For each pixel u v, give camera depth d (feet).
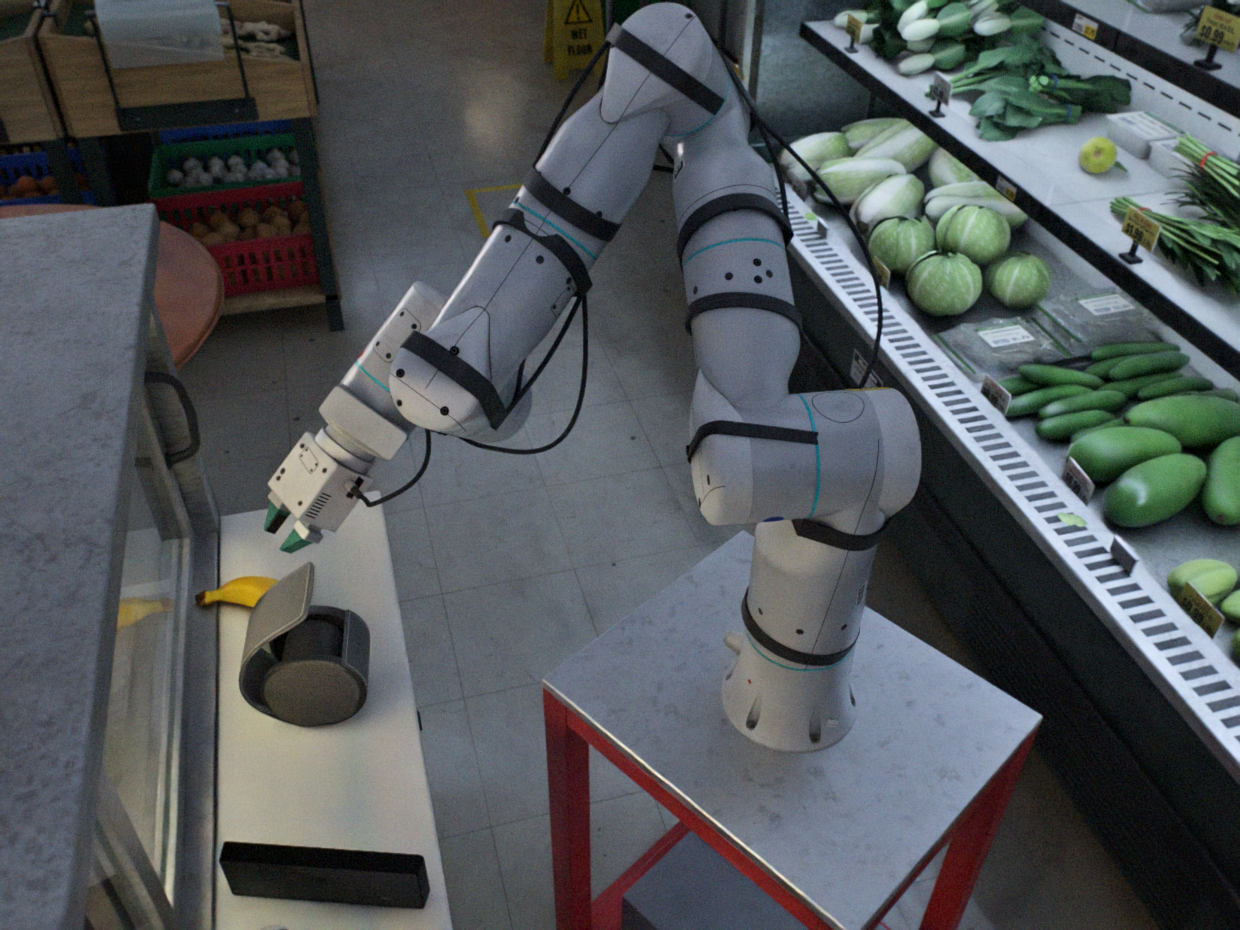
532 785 6.671
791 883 3.564
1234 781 4.940
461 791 6.633
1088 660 5.849
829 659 3.730
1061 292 8.014
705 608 4.527
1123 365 7.416
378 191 13.243
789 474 3.204
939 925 4.978
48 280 3.335
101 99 8.823
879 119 10.333
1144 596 5.703
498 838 6.385
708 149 3.534
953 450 6.858
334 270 10.331
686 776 3.882
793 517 3.337
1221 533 6.390
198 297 6.491
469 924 5.972
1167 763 5.361
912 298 8.198
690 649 4.350
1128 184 7.078
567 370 10.236
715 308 3.370
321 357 10.367
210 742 3.714
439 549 8.306
